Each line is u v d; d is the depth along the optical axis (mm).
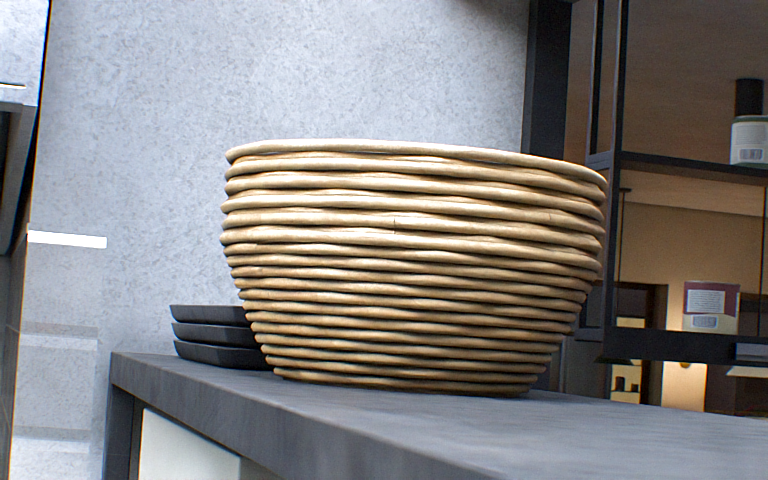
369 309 785
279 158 808
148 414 1145
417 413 585
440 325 787
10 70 1056
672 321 9579
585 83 5457
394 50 1399
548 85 1422
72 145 1296
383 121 1392
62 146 1293
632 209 9528
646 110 5948
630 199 9395
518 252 784
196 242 1328
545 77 1422
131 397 1260
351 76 1384
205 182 1333
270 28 1361
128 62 1316
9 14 1058
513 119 1435
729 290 3633
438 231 775
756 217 9833
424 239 770
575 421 608
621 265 9479
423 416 565
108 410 1256
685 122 6170
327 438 494
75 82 1300
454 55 1419
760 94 5101
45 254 1283
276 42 1362
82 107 1301
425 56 1409
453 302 784
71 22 1301
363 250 774
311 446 516
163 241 1318
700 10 4158
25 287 1276
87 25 1306
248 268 829
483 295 785
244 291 855
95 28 1308
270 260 806
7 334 1762
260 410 609
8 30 1057
